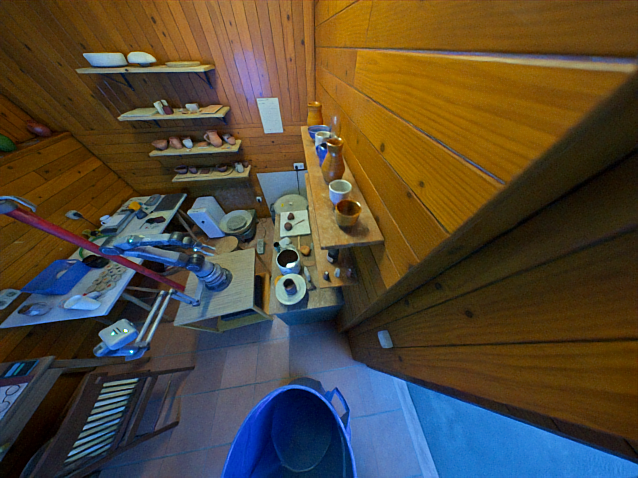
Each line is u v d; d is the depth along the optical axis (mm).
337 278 745
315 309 1193
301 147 1896
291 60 1324
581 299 192
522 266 242
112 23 1082
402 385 1403
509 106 163
